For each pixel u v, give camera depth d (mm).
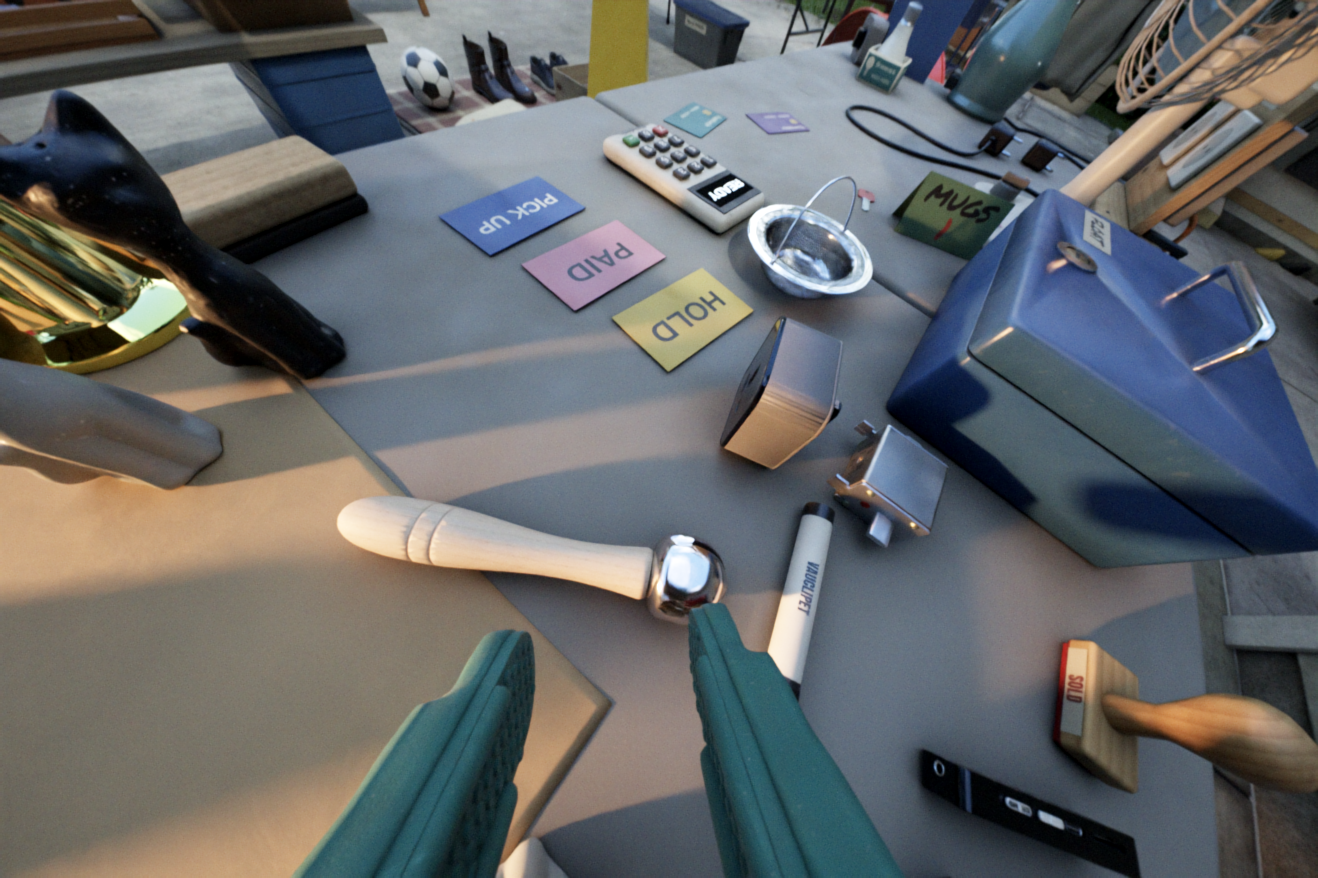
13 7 718
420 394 190
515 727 77
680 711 145
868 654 170
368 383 187
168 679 119
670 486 192
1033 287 188
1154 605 215
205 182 190
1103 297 201
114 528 136
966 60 4256
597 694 143
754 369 194
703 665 73
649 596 141
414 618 143
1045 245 219
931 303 329
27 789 100
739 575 177
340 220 236
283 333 163
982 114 672
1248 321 172
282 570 141
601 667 147
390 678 132
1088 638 196
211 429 156
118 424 123
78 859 96
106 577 129
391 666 134
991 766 156
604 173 328
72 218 100
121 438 126
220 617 130
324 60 1008
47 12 681
